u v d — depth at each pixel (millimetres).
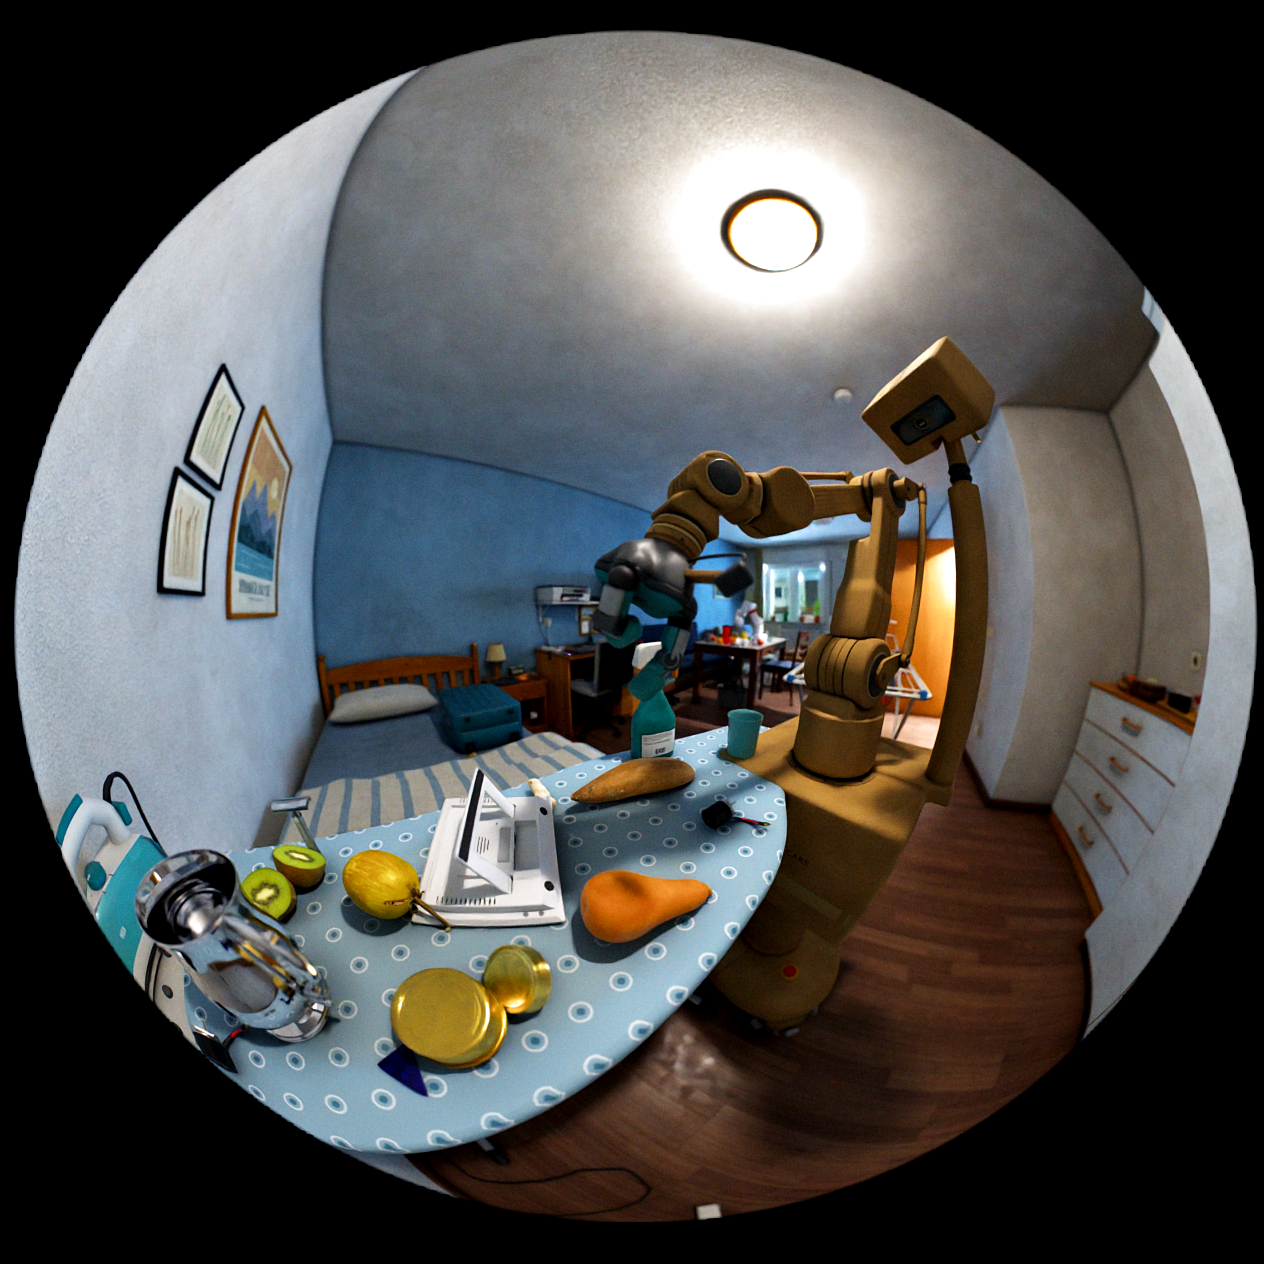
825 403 1254
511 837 249
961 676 274
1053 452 475
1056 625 630
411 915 145
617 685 2367
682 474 288
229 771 289
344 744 1040
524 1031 70
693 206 302
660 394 1400
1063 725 555
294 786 653
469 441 1758
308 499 1047
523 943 149
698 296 697
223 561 356
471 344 869
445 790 771
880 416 304
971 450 1137
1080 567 488
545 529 2699
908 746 422
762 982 343
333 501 1353
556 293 673
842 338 749
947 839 765
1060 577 595
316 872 127
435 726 1462
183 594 197
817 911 285
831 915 263
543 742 1272
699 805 364
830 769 374
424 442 1635
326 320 409
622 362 1130
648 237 438
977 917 321
